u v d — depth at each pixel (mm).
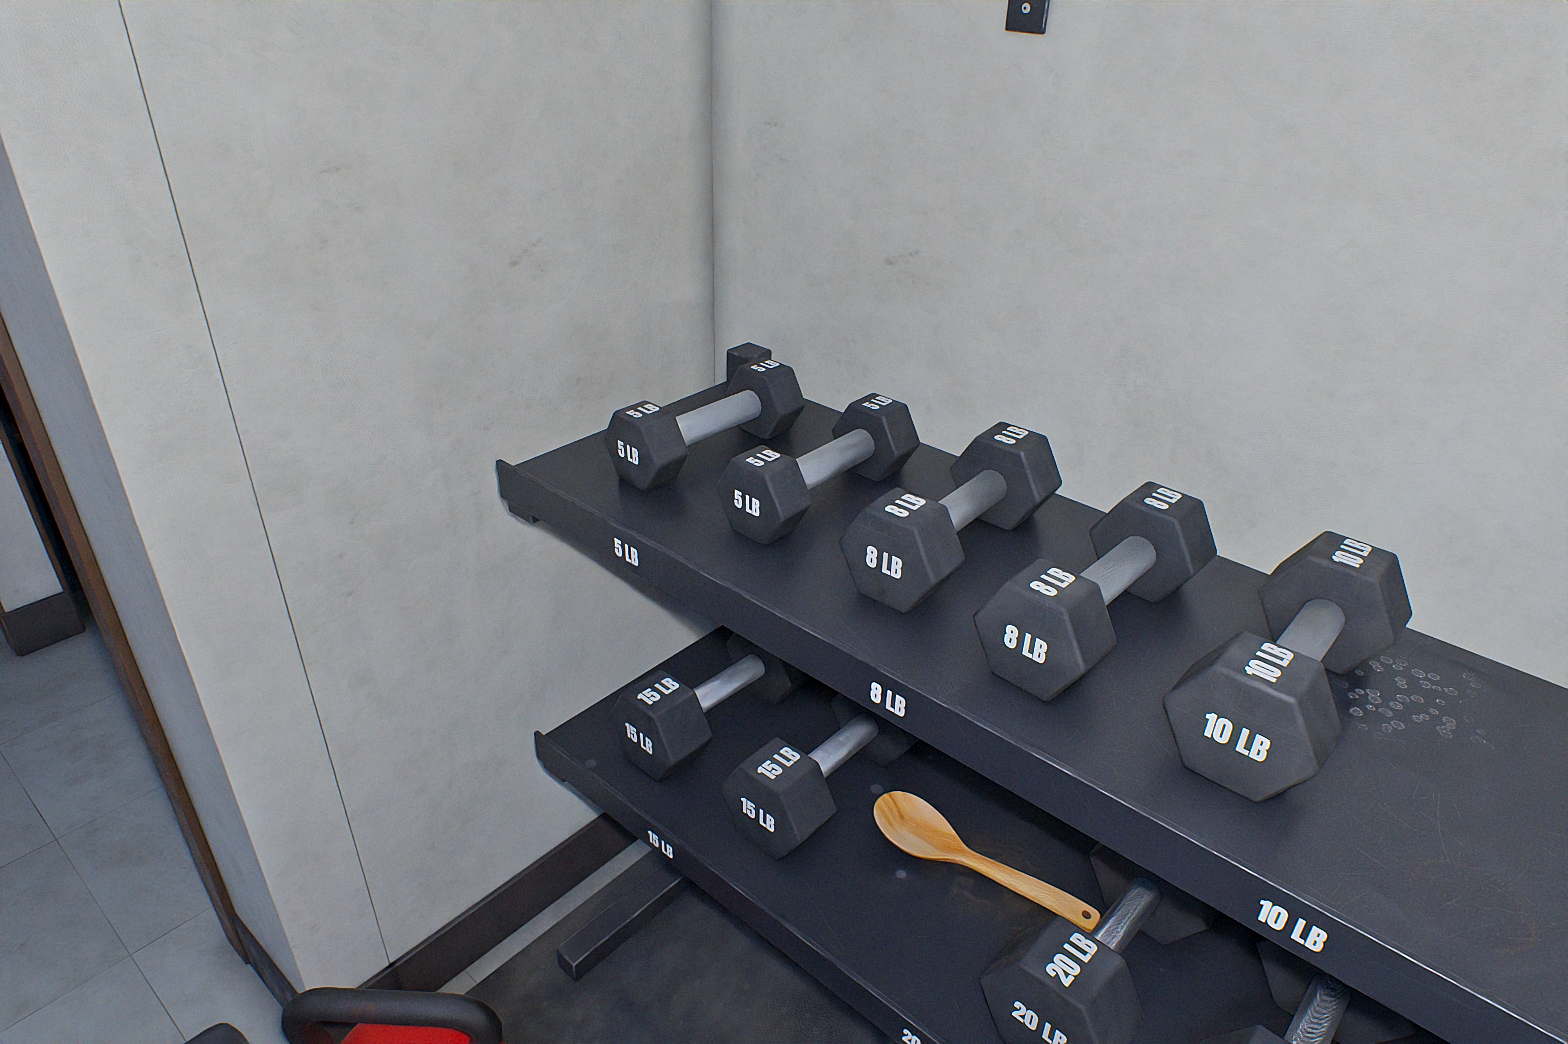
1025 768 677
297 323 903
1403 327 787
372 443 1004
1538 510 772
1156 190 874
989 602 731
